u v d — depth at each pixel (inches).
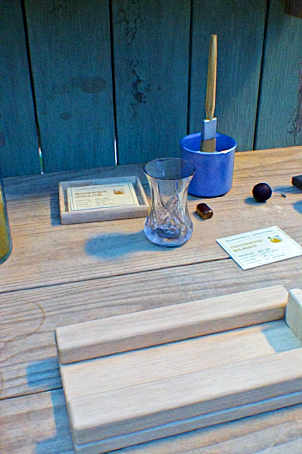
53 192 29.54
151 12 28.82
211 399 15.26
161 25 29.29
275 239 24.90
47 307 20.84
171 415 15.10
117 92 30.54
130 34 29.12
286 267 23.08
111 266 23.20
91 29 28.50
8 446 15.35
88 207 26.85
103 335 17.41
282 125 34.26
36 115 30.74
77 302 21.09
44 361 18.31
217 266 23.18
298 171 31.72
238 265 23.24
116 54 29.47
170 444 15.37
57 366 18.10
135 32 29.13
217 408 15.53
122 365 17.32
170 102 31.63
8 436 15.65
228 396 15.40
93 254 24.03
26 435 15.67
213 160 27.59
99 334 17.46
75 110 30.46
